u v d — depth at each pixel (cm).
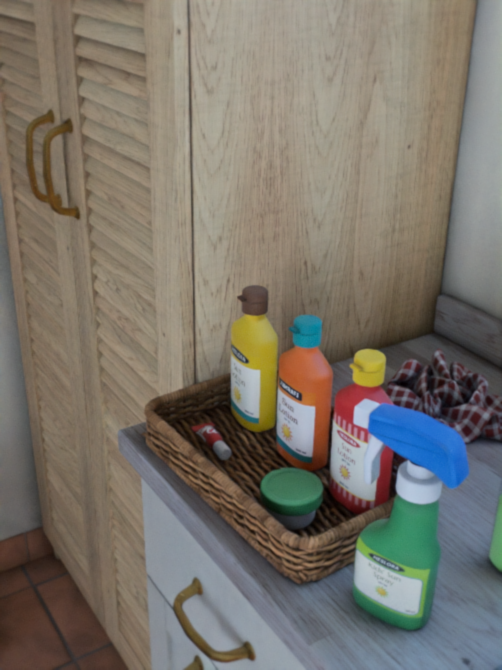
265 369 92.7
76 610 179.6
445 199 116.3
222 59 88.9
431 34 103.4
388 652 68.7
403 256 116.1
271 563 77.6
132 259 109.8
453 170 115.0
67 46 110.1
